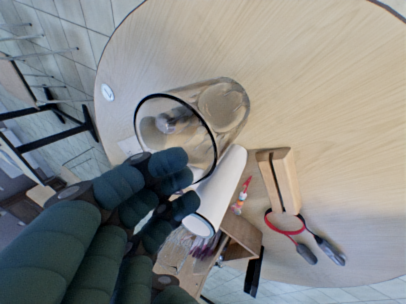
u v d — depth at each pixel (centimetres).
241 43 18.2
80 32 115.5
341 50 15.1
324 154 21.3
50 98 185.4
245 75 19.9
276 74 18.4
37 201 189.3
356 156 19.7
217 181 18.5
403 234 22.9
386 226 23.3
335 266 33.3
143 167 5.7
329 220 27.2
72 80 152.5
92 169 271.1
